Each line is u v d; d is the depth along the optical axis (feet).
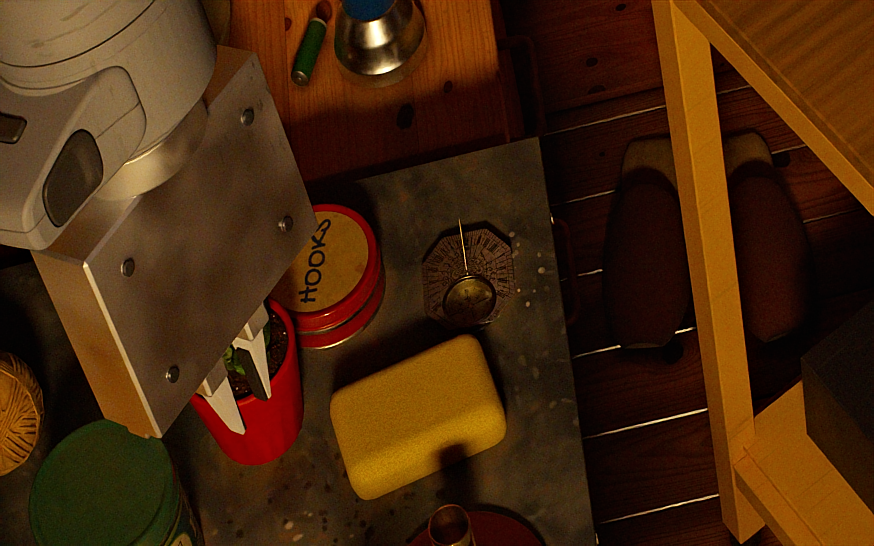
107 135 2.876
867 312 6.677
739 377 6.709
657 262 7.798
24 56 2.852
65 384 4.704
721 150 6.095
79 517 4.207
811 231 7.965
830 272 7.846
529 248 4.660
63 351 4.757
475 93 5.310
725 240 6.316
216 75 3.154
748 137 8.200
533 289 4.597
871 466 6.506
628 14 8.235
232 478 4.479
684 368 7.743
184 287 3.117
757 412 7.028
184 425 4.579
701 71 5.876
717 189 6.174
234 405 3.301
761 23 5.363
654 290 7.758
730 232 6.310
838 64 5.241
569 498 4.293
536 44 8.289
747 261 7.733
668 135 8.354
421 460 4.328
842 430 6.589
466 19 5.455
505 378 4.484
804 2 5.375
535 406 4.431
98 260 2.974
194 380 3.162
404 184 4.828
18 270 4.917
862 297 7.757
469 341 4.430
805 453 6.847
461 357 4.407
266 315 3.310
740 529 7.162
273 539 4.376
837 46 5.274
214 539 4.404
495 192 4.764
